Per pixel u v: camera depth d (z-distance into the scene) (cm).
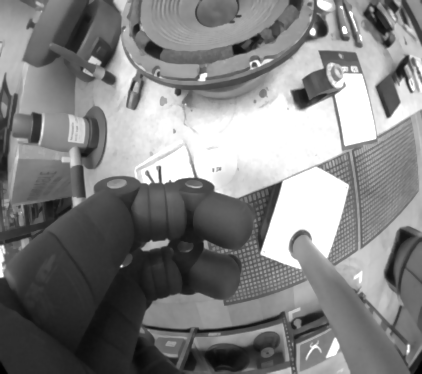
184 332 130.5
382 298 77.3
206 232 6.3
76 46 25.8
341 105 22.8
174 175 30.6
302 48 24.5
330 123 23.8
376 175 87.4
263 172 27.0
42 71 26.0
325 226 75.4
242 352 102.8
